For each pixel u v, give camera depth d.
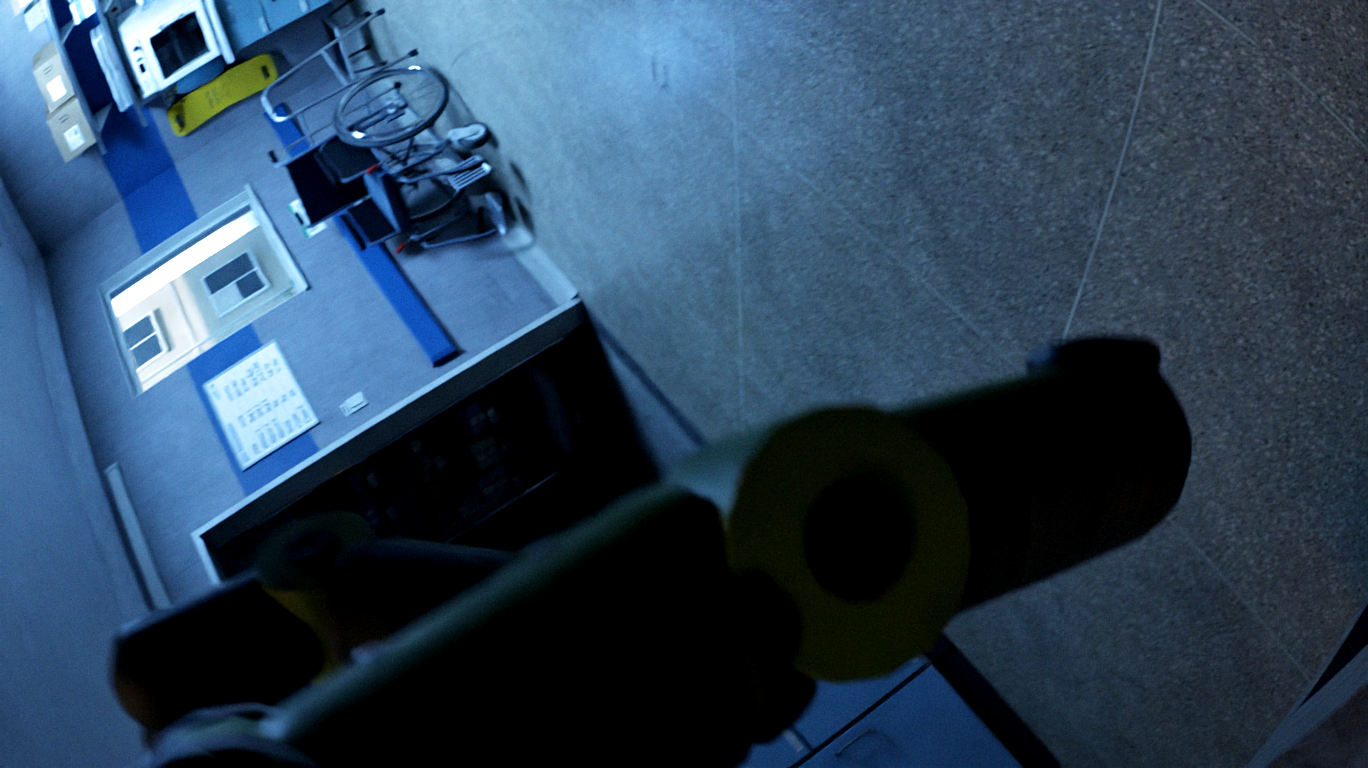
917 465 0.064
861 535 0.062
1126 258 1.771
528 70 3.896
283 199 5.564
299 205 5.515
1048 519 0.068
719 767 0.059
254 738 0.052
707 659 0.057
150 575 4.256
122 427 4.773
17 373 4.229
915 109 2.082
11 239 5.183
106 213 5.708
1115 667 2.528
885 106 2.166
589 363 5.487
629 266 4.142
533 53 3.751
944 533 0.064
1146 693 2.443
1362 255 1.226
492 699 0.054
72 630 3.291
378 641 0.100
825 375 3.162
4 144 4.793
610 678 0.056
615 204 3.898
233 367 4.915
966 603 0.068
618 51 3.135
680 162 3.213
